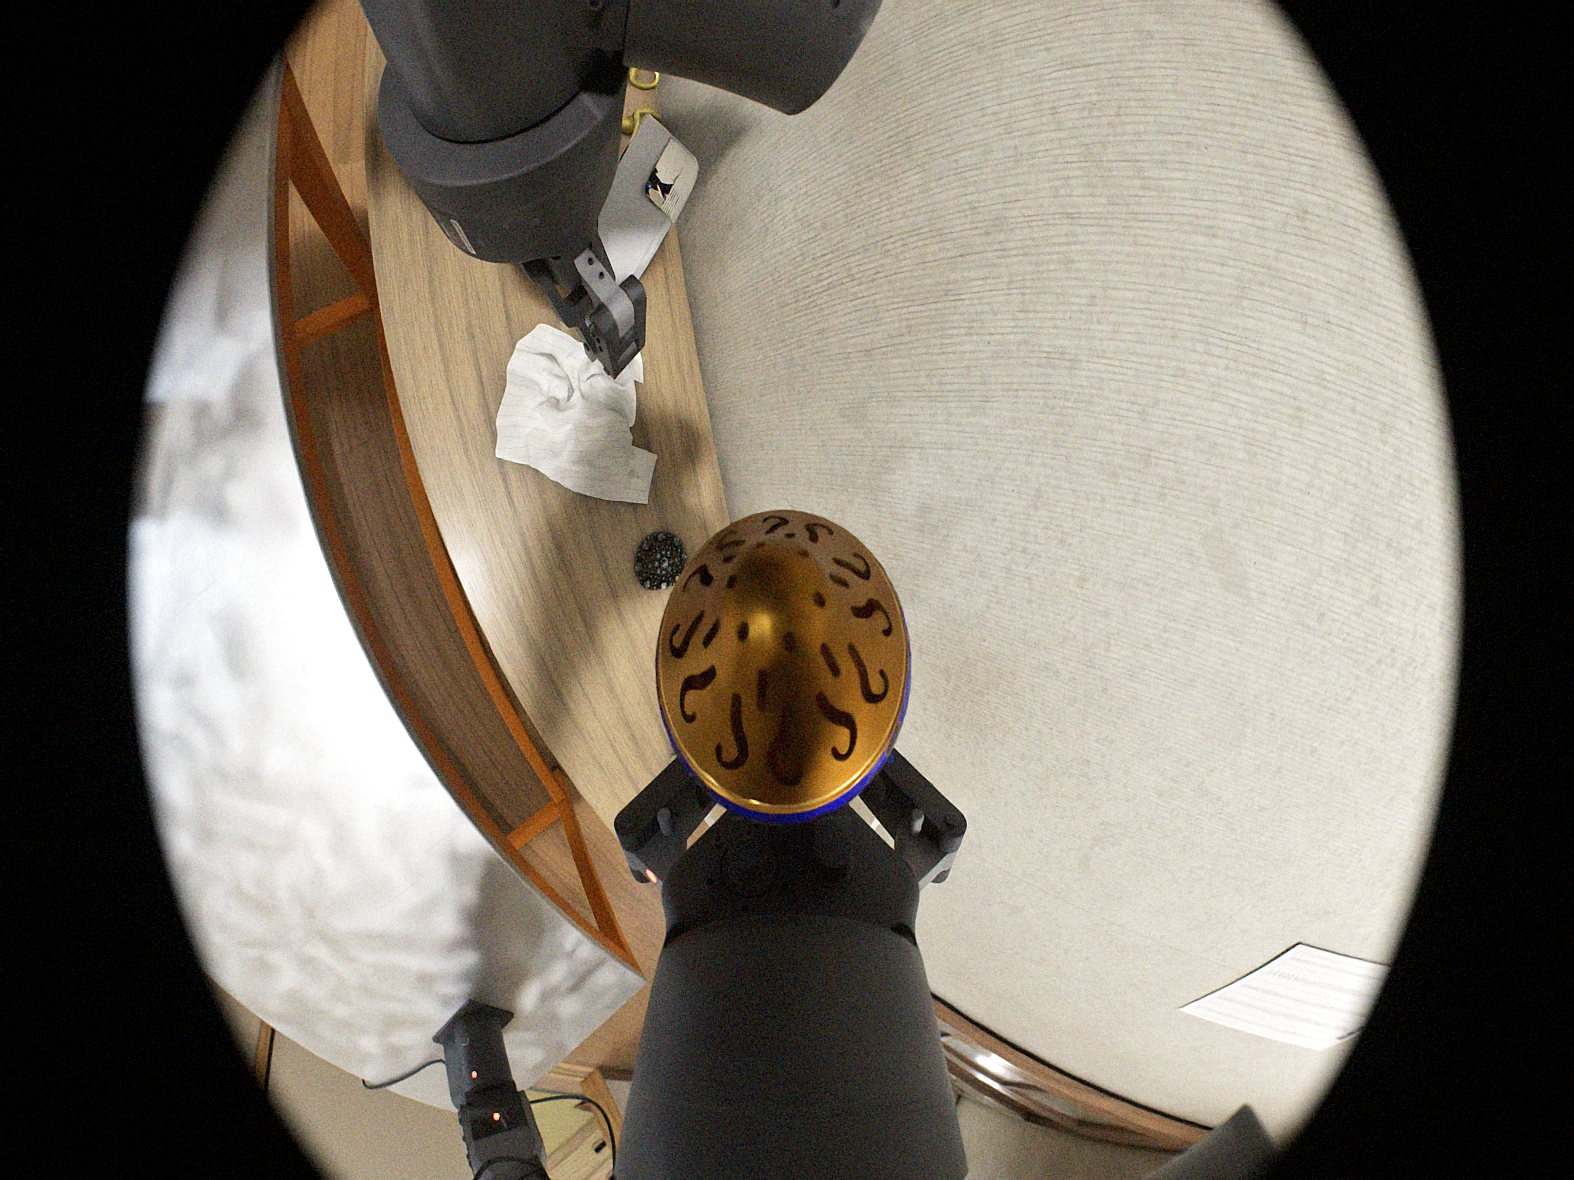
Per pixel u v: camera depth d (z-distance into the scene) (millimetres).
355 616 123
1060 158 75
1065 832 203
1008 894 279
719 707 70
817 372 220
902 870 86
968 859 307
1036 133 76
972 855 299
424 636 462
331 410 236
